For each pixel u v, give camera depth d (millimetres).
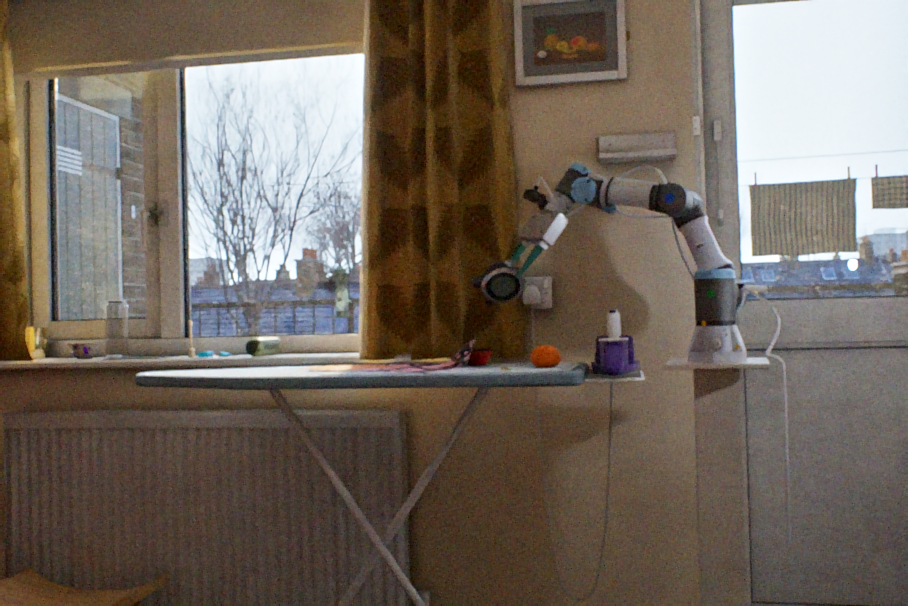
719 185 2601
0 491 2755
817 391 2572
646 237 2416
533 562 2458
